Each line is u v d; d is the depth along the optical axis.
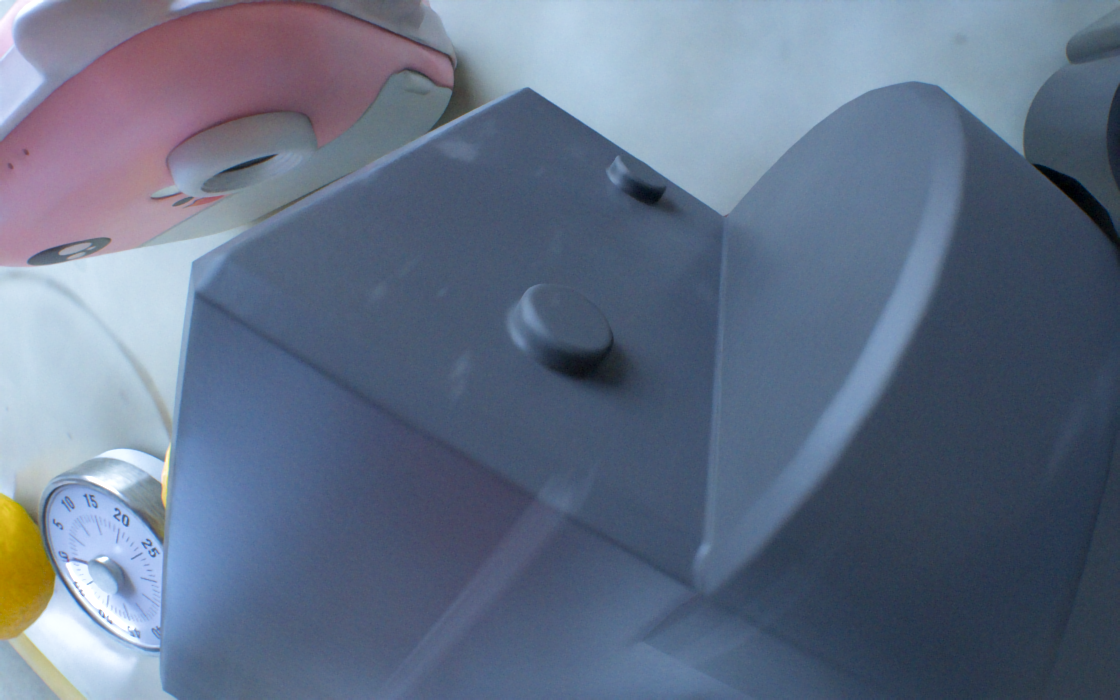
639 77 0.144
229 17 0.073
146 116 0.076
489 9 0.146
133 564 0.195
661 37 0.141
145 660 0.252
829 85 0.136
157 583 0.194
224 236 0.179
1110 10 0.118
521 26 0.146
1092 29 0.111
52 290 0.200
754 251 0.051
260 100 0.083
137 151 0.081
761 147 0.143
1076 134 0.104
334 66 0.090
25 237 0.091
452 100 0.154
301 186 0.137
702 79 0.141
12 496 0.241
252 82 0.080
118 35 0.067
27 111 0.072
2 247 0.091
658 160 0.149
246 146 0.084
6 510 0.220
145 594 0.198
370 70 0.100
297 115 0.091
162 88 0.073
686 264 0.053
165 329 0.193
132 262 0.189
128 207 0.096
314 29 0.083
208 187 0.093
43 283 0.200
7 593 0.205
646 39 0.141
